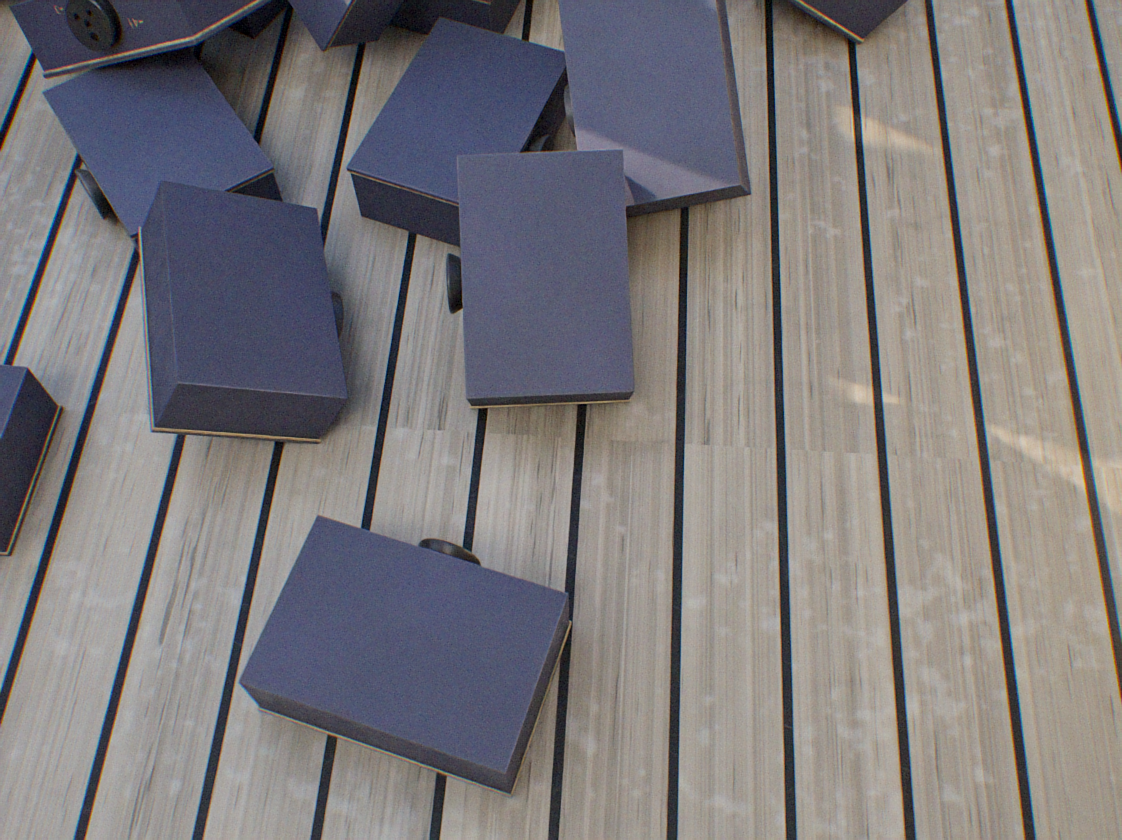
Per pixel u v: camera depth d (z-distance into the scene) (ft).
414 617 1.629
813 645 1.747
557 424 1.933
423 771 1.662
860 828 1.620
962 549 1.819
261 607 1.783
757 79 2.305
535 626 1.622
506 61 2.145
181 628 1.768
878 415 1.936
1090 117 2.249
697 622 1.766
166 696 1.718
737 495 1.867
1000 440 1.911
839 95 2.282
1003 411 1.937
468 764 1.551
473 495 1.872
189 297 1.772
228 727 1.695
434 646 1.609
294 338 1.832
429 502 1.866
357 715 1.564
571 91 2.007
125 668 1.739
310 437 1.900
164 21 2.006
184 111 2.092
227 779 1.659
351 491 1.877
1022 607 1.773
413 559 1.671
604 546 1.827
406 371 1.985
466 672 1.591
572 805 1.638
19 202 2.171
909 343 2.004
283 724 1.697
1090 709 1.697
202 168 2.028
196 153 2.044
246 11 2.109
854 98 2.278
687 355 1.996
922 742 1.676
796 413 1.939
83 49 2.116
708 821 1.626
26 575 1.812
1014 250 2.097
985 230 2.120
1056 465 1.888
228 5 2.074
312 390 1.796
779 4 2.406
